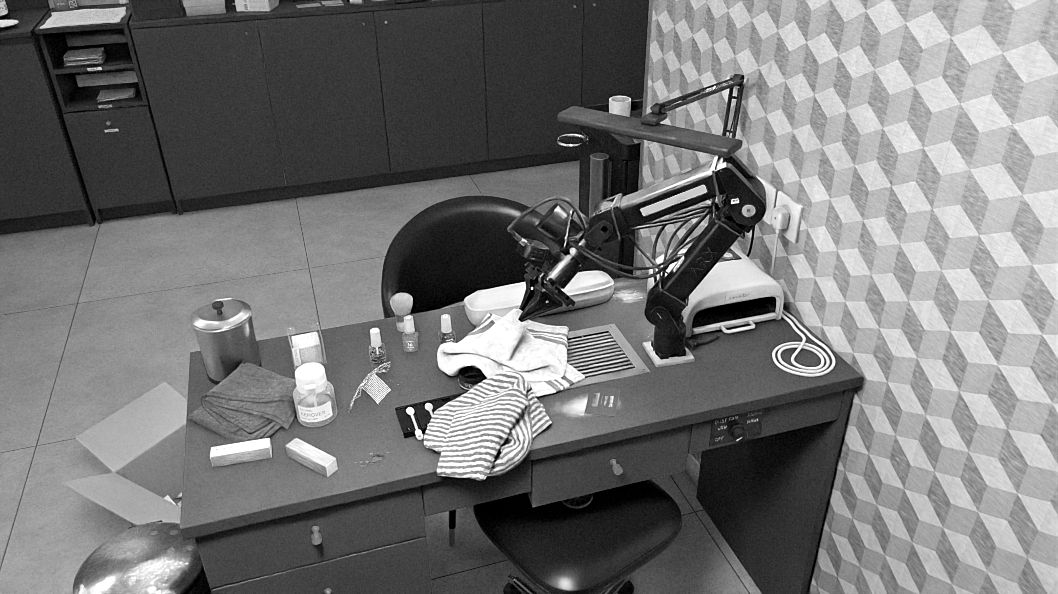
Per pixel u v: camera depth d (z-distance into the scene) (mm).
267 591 1408
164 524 1801
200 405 1529
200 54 3701
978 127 1236
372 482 1349
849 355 1624
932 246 1364
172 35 3630
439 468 1358
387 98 4048
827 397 1601
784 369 1593
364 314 3235
